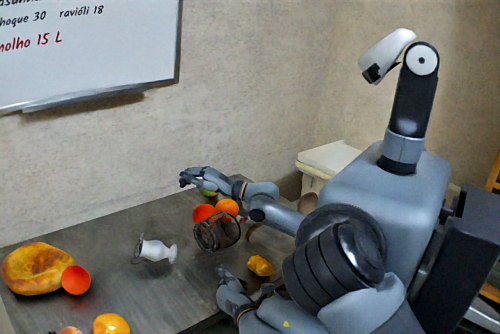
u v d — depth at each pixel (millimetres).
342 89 1819
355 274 374
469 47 1283
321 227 466
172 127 1356
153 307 844
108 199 1283
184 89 1323
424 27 1407
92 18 967
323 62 1805
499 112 1264
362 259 386
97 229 1108
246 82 1514
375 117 1725
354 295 378
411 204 459
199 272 983
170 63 1225
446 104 1441
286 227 938
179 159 1440
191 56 1283
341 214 461
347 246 390
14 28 809
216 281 957
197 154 1493
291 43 1597
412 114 510
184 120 1381
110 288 882
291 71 1672
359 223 449
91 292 857
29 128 979
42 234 1137
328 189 503
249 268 980
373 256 404
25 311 743
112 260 984
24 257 889
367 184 502
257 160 1761
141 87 1135
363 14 1605
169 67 1229
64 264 880
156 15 1108
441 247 519
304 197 1299
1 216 1001
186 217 1224
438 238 512
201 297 896
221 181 1009
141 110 1237
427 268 544
